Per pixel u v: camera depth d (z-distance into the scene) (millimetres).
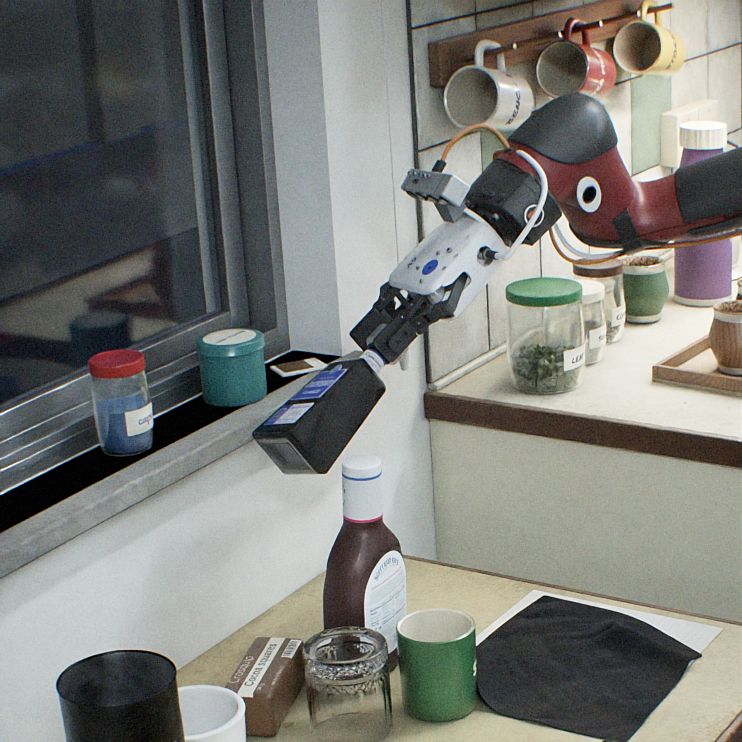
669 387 2192
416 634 1767
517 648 1874
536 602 1976
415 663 1711
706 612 2136
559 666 1832
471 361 2292
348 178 1981
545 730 1714
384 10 1978
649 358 2305
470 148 2188
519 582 2032
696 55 2752
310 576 2065
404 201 2094
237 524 1918
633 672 1812
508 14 2208
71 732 1410
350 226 2003
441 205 1762
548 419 2129
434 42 2050
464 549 2290
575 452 2142
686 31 2703
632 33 2472
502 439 2190
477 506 2251
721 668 1815
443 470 2256
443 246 1766
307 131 1938
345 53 1928
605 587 2198
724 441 2016
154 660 1467
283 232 2012
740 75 2929
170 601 1837
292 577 2032
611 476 2129
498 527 2247
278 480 1971
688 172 1864
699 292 2509
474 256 1746
